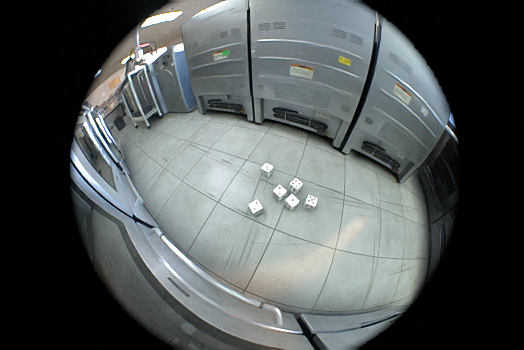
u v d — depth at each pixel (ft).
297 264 1.482
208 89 3.034
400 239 1.350
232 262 1.500
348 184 2.289
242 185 2.299
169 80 3.112
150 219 1.442
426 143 1.001
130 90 4.471
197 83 2.949
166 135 3.505
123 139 4.147
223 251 1.594
